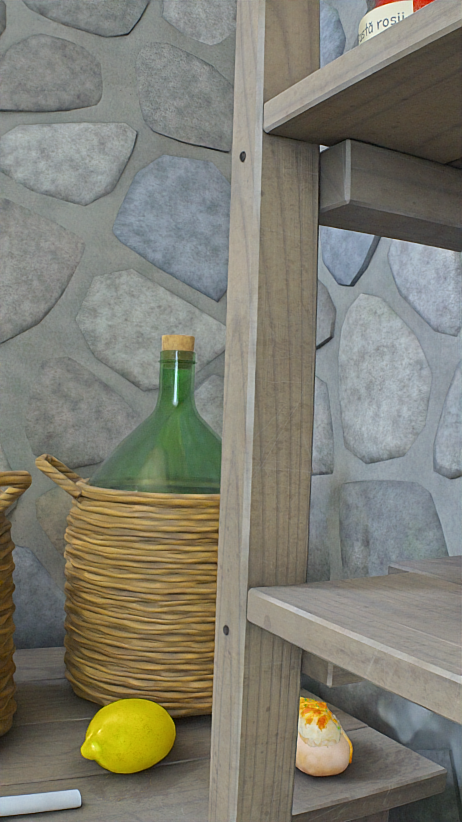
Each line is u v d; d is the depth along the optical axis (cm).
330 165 45.1
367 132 42.6
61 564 113.4
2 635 74.7
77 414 113.8
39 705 87.4
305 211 45.1
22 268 110.1
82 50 113.6
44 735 78.8
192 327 121.7
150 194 118.5
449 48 31.1
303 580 45.2
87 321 114.6
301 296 45.0
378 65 33.8
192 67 121.7
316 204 45.5
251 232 44.0
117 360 116.6
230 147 124.8
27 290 110.4
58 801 62.0
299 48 45.0
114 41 116.2
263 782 44.2
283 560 44.6
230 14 125.1
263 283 43.9
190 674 83.2
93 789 67.1
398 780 70.3
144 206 118.1
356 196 43.7
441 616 37.3
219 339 123.8
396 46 32.5
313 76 38.8
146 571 82.8
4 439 109.7
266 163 43.9
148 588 82.6
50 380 112.4
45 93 110.5
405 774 71.6
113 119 116.4
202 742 79.6
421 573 48.8
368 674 33.0
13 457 110.3
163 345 95.1
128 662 83.3
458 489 82.7
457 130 41.0
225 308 125.2
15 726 80.5
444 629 34.9
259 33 44.0
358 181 43.8
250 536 43.6
